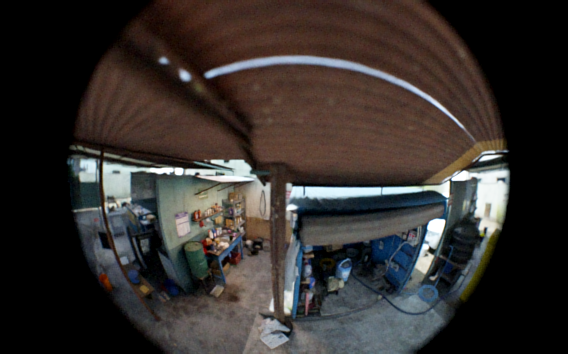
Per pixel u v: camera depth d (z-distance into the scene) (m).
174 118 0.378
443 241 0.879
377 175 1.057
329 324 0.874
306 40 0.220
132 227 1.780
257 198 3.527
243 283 1.796
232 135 0.529
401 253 1.391
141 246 1.009
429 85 0.194
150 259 1.105
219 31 0.154
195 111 0.276
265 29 0.185
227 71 0.331
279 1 0.092
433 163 0.722
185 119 0.393
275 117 0.565
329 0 0.076
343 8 0.092
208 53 0.228
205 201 2.205
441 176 0.947
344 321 0.857
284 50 0.275
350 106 0.466
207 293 1.227
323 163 0.948
